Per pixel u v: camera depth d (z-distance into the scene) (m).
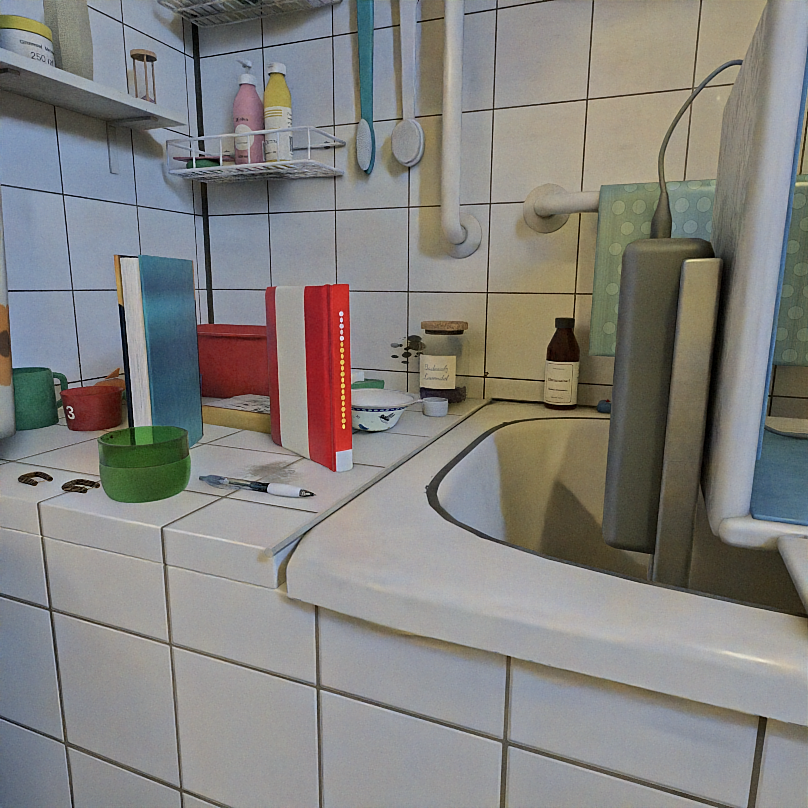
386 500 0.577
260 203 1.214
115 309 1.081
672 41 0.899
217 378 1.077
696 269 0.528
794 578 0.411
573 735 0.407
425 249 1.100
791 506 0.508
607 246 0.905
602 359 1.017
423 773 0.460
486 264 1.063
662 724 0.382
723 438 0.493
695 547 0.919
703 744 0.375
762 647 0.347
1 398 0.678
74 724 0.614
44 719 0.633
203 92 1.218
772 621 0.374
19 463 0.697
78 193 0.994
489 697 0.426
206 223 1.273
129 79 1.070
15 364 0.918
